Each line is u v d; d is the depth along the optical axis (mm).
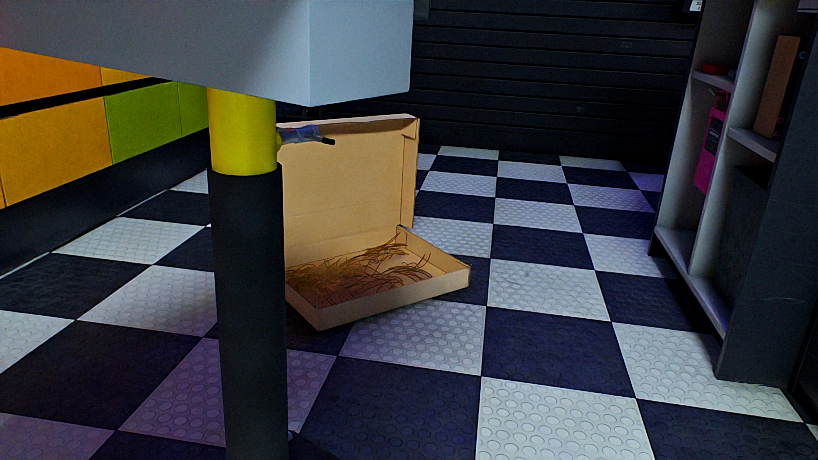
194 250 1697
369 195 1694
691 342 1359
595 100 2909
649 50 2778
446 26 2907
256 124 394
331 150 1574
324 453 839
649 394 1167
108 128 1731
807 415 1133
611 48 2802
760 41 1266
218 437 994
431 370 1203
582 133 2958
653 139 2912
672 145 1704
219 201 408
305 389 1125
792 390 1186
